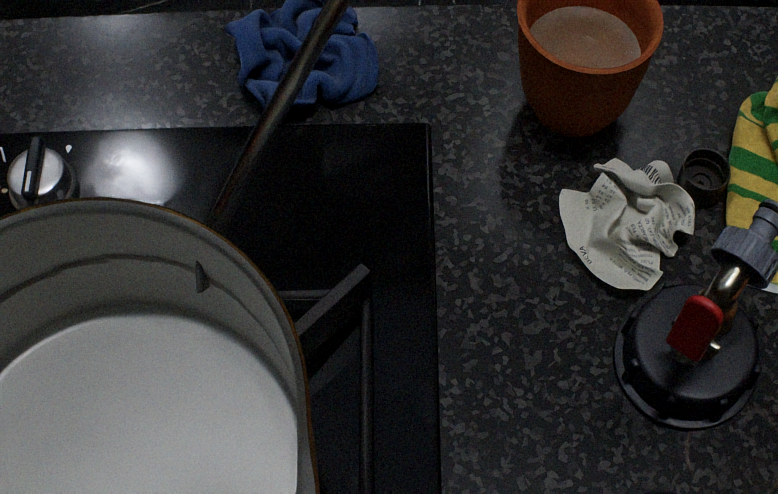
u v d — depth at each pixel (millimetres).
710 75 656
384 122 644
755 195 602
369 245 599
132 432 508
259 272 438
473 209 617
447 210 617
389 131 631
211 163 624
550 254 604
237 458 502
